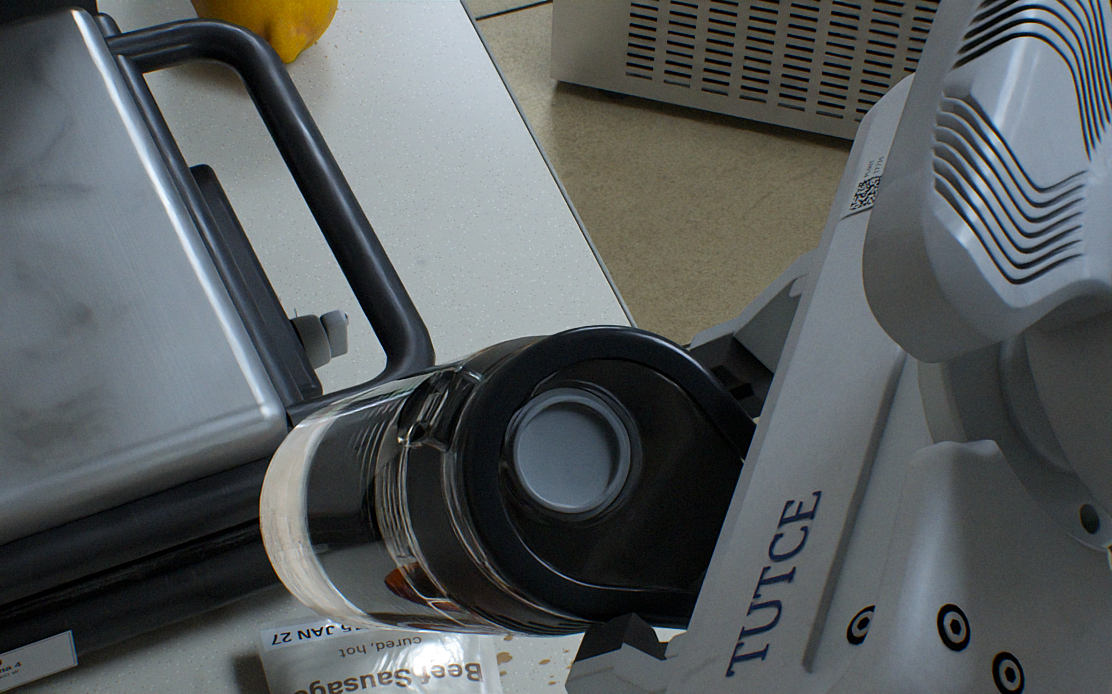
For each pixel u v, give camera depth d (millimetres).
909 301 441
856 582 496
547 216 1305
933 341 445
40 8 1317
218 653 1141
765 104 2555
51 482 1055
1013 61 461
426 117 1346
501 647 1147
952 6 479
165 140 1205
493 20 2687
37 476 1055
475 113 1348
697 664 512
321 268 1280
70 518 1065
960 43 469
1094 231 464
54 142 1169
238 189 1311
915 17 2600
